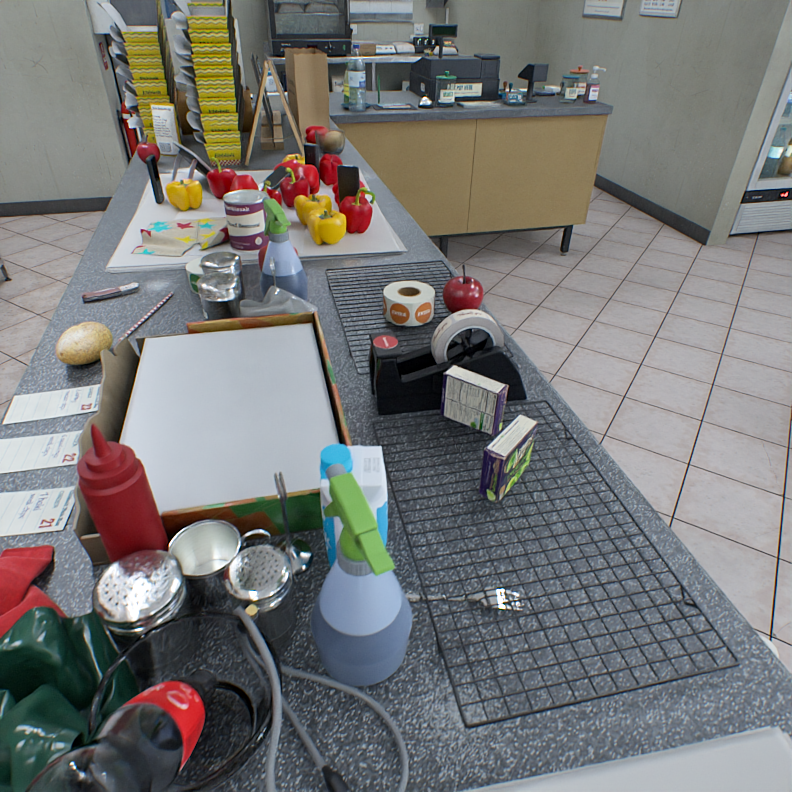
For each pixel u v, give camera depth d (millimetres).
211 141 1942
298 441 724
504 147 3140
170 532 618
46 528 662
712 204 3756
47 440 790
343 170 1457
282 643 548
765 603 1604
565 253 3683
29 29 3596
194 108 1887
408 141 2998
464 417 796
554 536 645
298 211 1450
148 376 839
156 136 2075
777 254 3741
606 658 543
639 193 4441
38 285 3223
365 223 1423
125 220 1527
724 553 1745
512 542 636
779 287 3323
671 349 2733
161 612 478
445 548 648
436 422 812
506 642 540
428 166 3098
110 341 964
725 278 3417
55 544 645
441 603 590
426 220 3271
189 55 1919
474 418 787
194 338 931
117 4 2225
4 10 3516
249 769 463
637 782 443
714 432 2223
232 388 817
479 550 646
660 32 4003
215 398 797
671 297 3197
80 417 834
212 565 623
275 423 753
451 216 3294
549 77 5478
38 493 708
